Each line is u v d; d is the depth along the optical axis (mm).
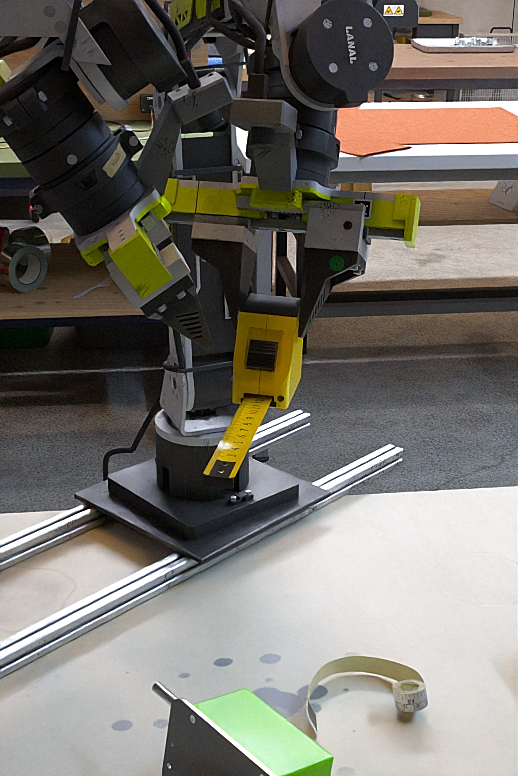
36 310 2898
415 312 3684
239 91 1059
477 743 905
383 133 3016
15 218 5330
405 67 3465
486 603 1083
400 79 3508
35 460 3084
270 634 1034
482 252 4905
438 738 910
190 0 941
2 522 1211
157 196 730
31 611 1063
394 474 3032
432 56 3686
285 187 802
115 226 713
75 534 1183
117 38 685
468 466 3078
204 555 1104
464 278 4573
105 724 921
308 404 3438
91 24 684
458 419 3351
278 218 849
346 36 761
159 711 936
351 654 1008
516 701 952
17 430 3253
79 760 883
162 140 731
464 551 1168
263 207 817
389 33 771
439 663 998
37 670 983
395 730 918
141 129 3056
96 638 1026
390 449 1336
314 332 3998
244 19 772
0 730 913
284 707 941
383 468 1315
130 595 1061
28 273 3062
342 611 1068
